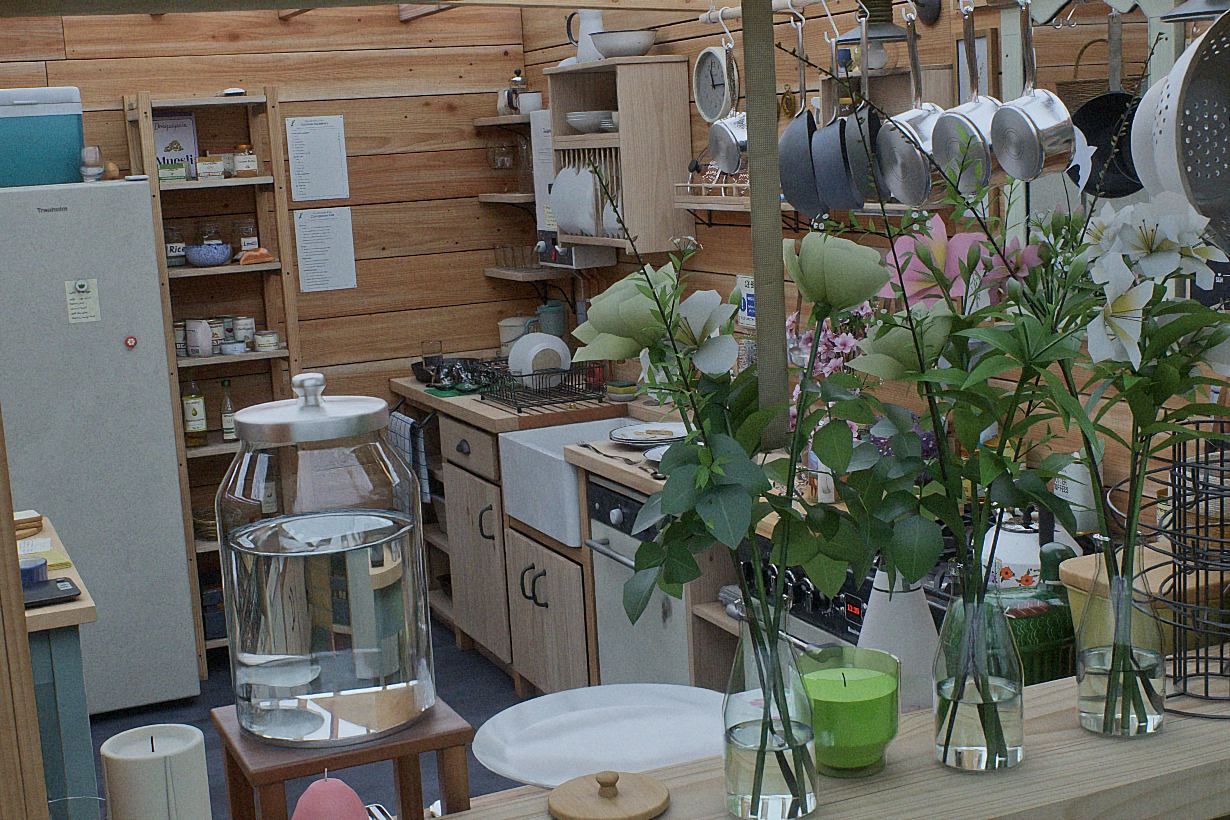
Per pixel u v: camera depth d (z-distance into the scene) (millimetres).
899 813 1260
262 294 6086
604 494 4587
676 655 4283
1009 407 1260
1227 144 1681
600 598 4715
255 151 5967
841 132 3611
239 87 5961
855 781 1326
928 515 1417
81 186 5171
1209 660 1563
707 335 1260
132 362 5297
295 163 6070
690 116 5162
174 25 5846
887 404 1188
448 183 6314
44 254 5151
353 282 6211
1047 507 1291
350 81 6116
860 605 3347
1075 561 1723
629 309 1194
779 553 1317
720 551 4170
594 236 5401
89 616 3473
